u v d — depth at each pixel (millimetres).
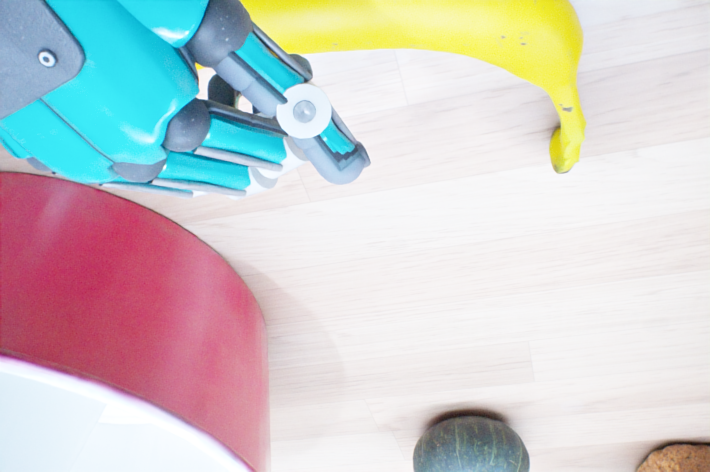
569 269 337
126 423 458
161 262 300
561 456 470
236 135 139
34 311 247
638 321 363
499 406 428
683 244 321
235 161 143
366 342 387
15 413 313
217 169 153
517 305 358
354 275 347
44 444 314
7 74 120
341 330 380
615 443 454
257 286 356
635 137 279
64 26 114
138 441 452
